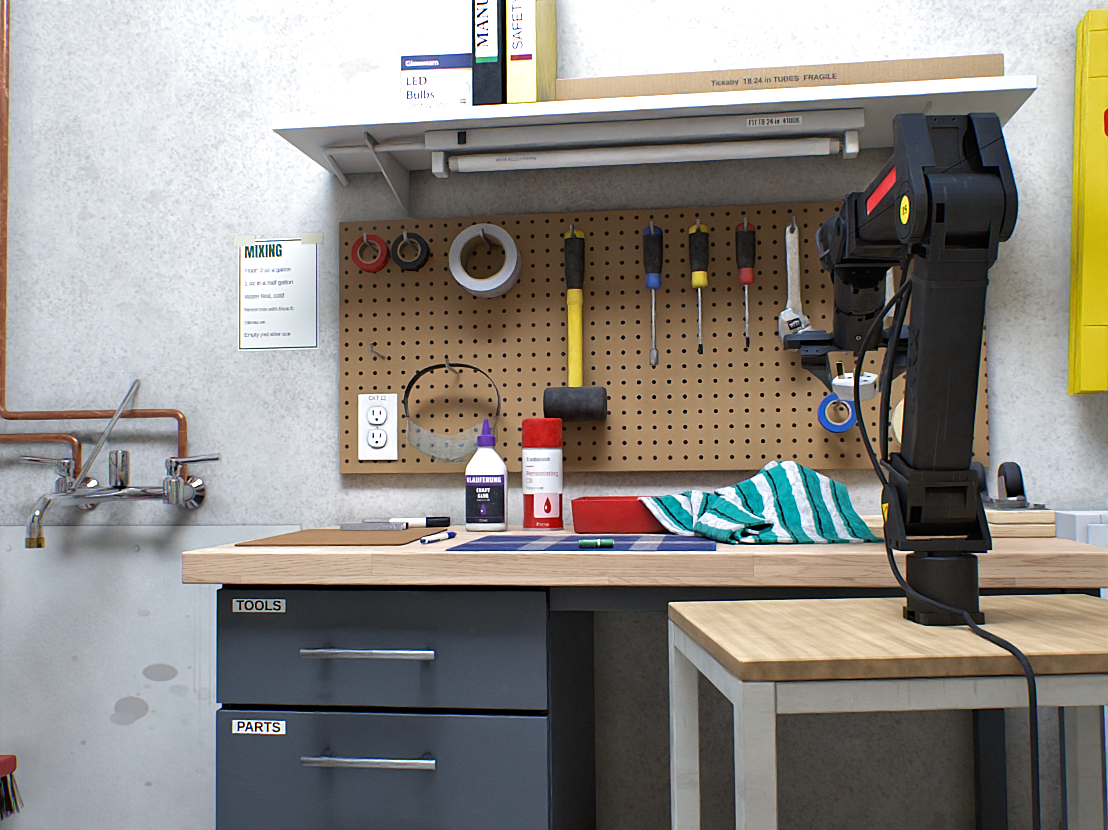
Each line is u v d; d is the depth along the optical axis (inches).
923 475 37.91
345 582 53.02
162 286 78.17
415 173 75.95
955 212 35.53
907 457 38.77
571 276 71.20
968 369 37.11
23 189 79.99
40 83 80.17
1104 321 65.77
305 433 76.23
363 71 76.79
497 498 66.79
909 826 69.59
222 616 55.04
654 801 71.85
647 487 72.80
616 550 51.94
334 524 75.66
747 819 31.24
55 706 77.75
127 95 79.18
